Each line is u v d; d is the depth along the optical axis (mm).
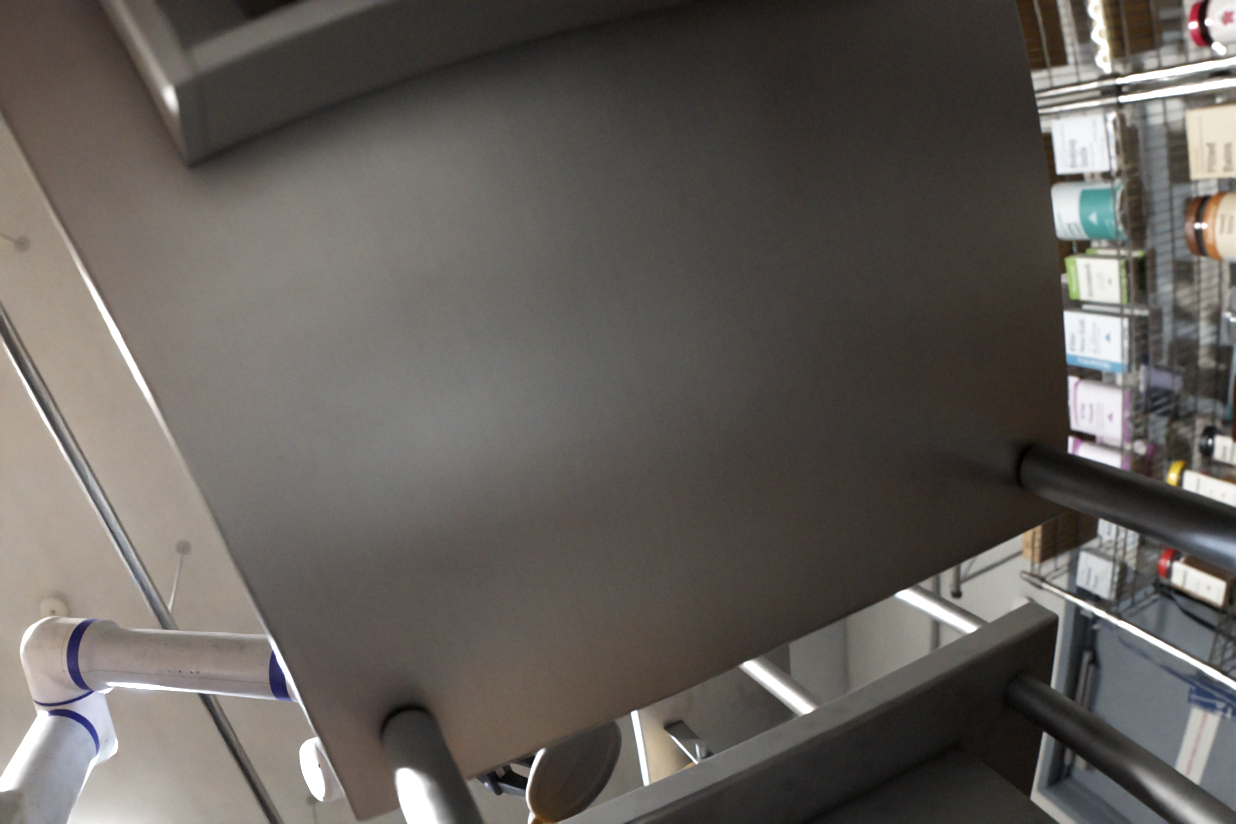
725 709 1036
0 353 2588
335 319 385
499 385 401
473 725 515
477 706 508
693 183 331
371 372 400
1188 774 1347
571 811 711
